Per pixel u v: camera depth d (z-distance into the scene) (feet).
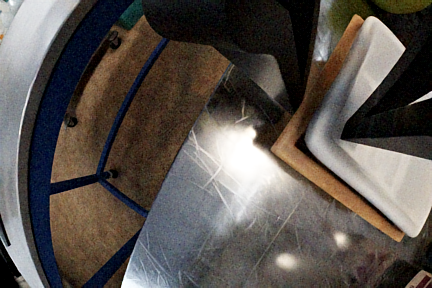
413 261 0.327
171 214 0.275
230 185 0.294
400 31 0.410
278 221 0.295
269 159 0.306
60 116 0.284
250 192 0.296
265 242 0.288
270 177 0.303
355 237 0.308
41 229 0.182
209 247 0.275
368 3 0.400
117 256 1.086
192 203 0.283
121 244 2.660
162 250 0.263
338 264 0.297
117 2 0.302
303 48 0.172
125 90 3.068
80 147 2.787
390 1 0.311
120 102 3.031
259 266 0.280
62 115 0.292
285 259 0.287
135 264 0.247
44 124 0.225
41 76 0.173
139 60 3.163
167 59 3.234
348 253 0.302
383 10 0.410
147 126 3.060
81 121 2.851
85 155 2.791
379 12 0.403
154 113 3.101
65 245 2.222
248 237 0.286
